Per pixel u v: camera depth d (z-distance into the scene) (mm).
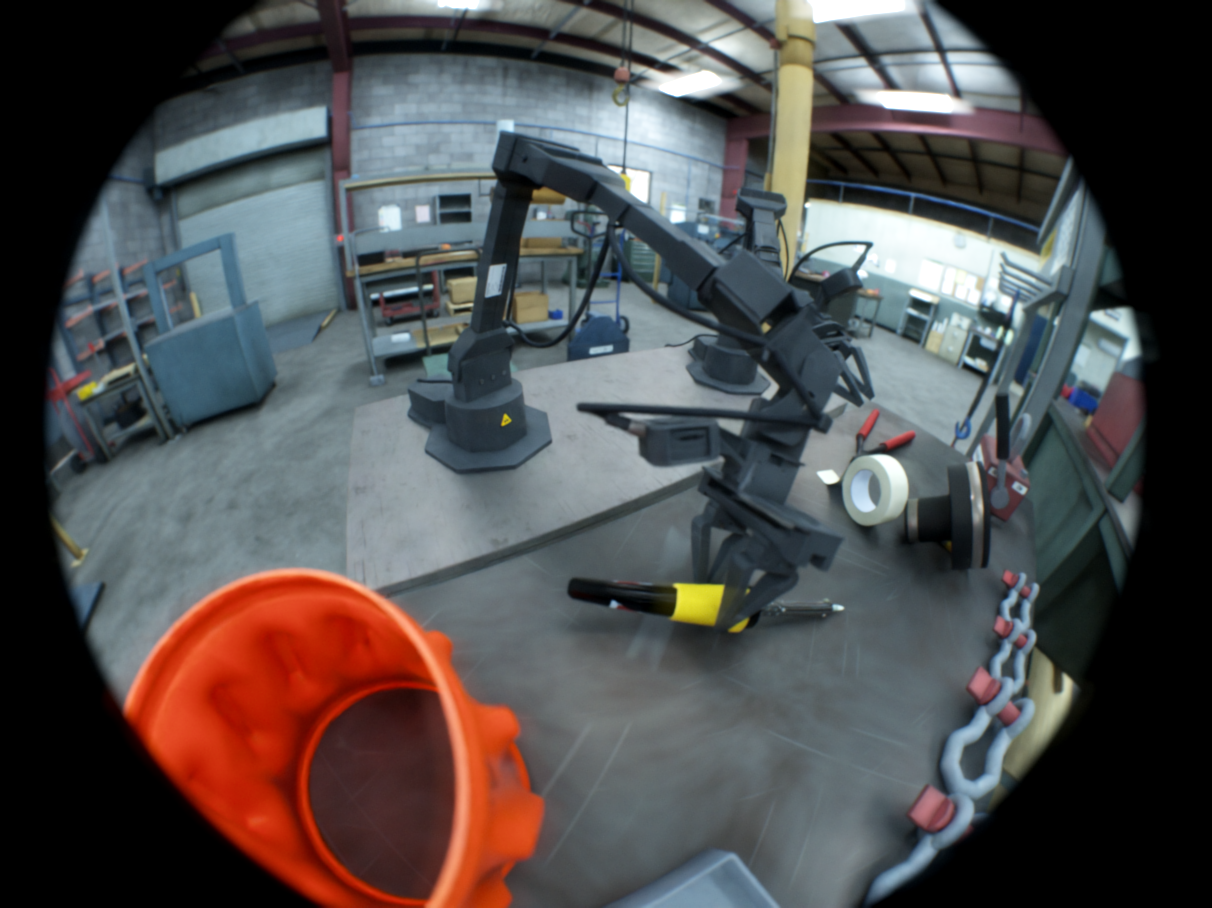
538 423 588
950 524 268
